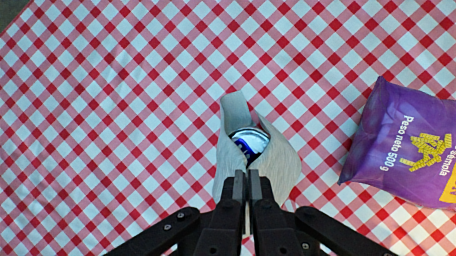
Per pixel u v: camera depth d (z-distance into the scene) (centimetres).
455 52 28.1
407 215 28.9
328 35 29.5
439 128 22.3
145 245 7.4
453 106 22.9
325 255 9.1
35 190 33.7
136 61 32.0
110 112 32.5
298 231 8.6
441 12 28.2
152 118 31.9
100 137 32.7
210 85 31.1
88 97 32.8
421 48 28.5
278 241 6.8
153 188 32.0
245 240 30.8
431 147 22.9
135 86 32.1
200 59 31.2
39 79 33.5
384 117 23.0
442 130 22.3
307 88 29.9
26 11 33.5
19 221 34.0
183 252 8.8
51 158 33.4
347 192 29.5
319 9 29.6
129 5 32.0
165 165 31.8
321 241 7.8
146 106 32.0
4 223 34.2
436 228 28.6
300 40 29.9
